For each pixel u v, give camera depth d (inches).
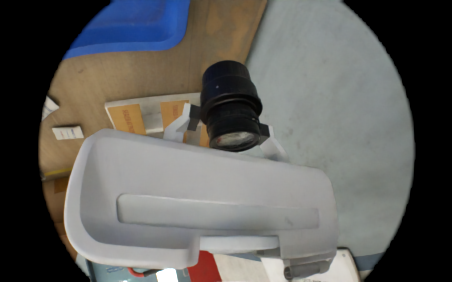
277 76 10.88
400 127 5.23
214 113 5.67
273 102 11.81
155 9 7.32
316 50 7.86
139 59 9.38
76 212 2.55
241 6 8.73
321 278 9.85
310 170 5.73
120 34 7.14
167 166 3.86
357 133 6.97
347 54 6.52
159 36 7.89
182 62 10.70
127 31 7.29
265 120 13.08
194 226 3.57
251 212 4.24
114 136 3.68
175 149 4.13
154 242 2.83
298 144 10.46
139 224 3.17
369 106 6.24
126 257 2.47
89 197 2.83
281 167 5.23
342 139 7.71
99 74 9.07
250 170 4.72
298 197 4.94
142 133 12.11
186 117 5.18
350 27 5.96
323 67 7.77
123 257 2.46
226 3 8.33
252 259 21.13
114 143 3.61
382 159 6.13
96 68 8.68
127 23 7.30
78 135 11.91
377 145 6.24
